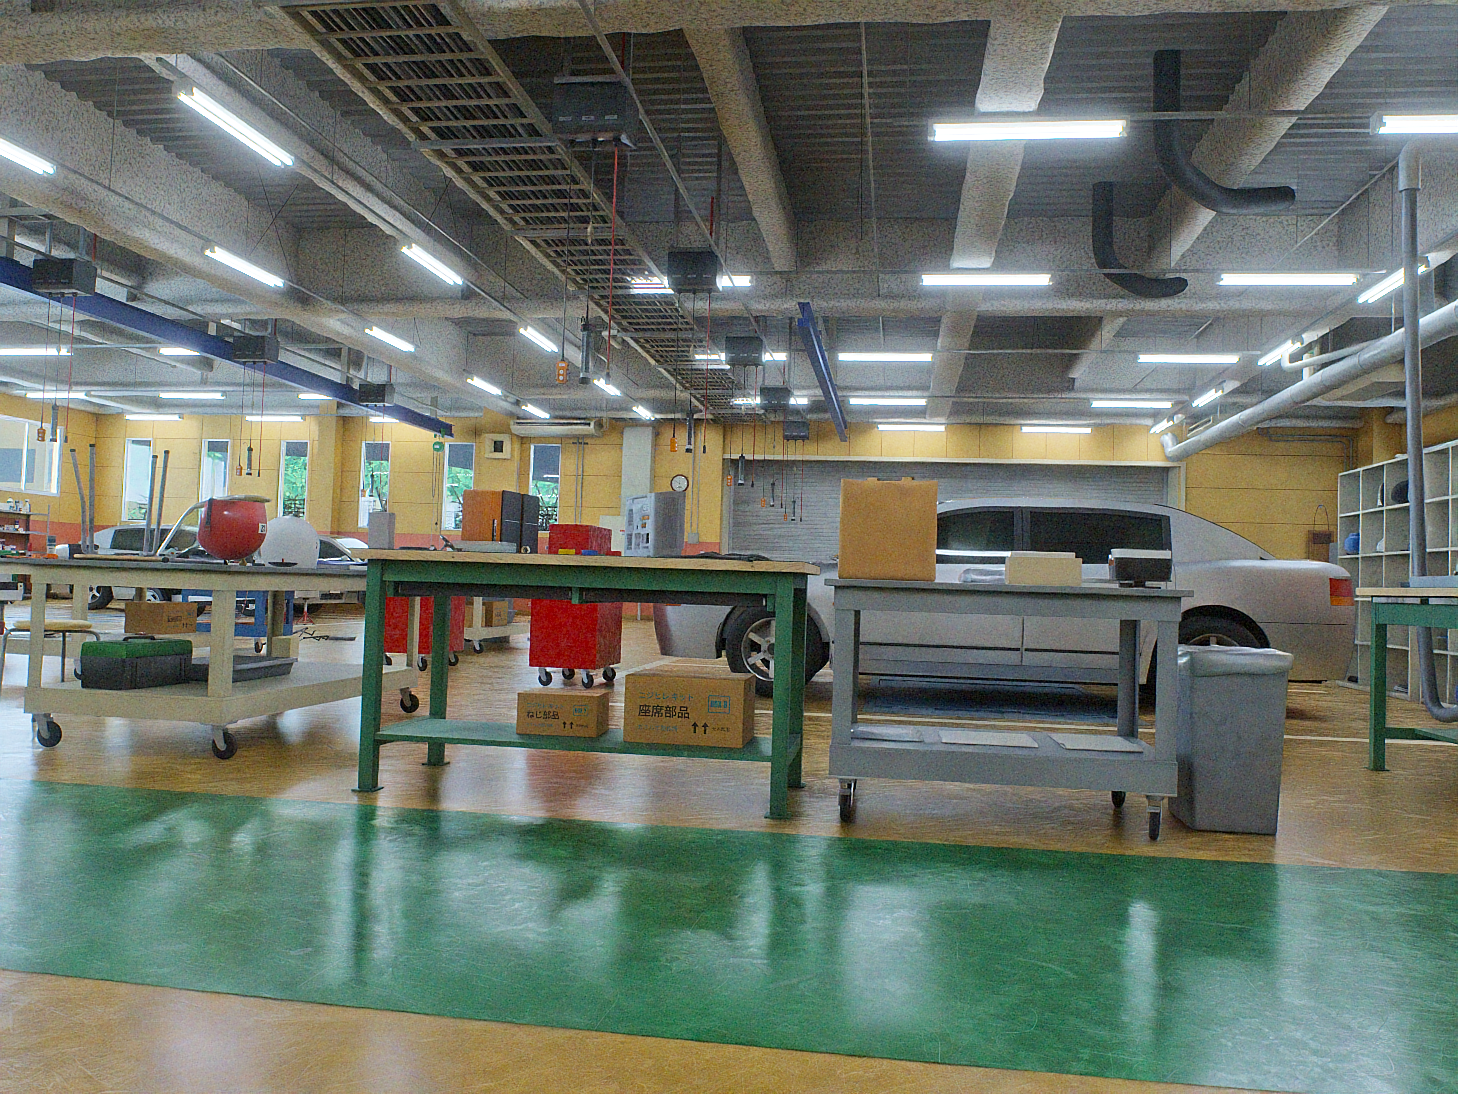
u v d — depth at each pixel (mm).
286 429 22264
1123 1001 1986
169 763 4060
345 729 5114
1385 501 9040
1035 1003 1965
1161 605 3358
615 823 3328
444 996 1906
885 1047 1756
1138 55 8411
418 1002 1874
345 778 3900
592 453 21317
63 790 3495
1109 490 20945
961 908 2548
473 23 6002
